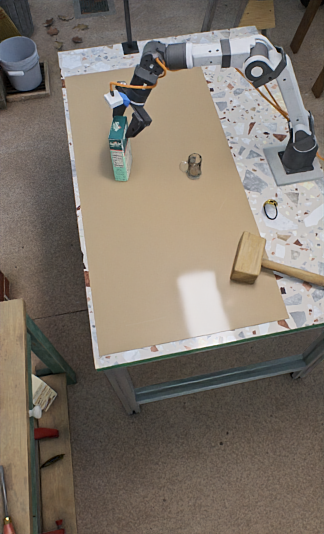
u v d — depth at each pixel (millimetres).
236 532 1547
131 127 1162
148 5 3032
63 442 1506
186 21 2943
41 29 2914
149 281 1149
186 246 1199
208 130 1404
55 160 2371
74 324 1922
